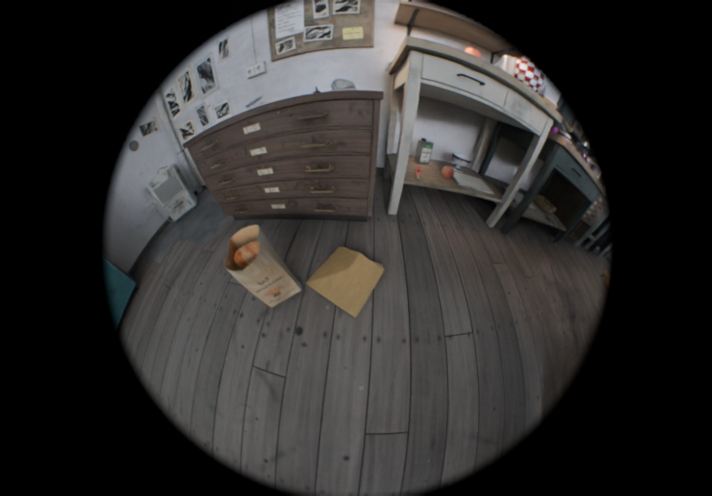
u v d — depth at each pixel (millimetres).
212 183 580
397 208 832
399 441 224
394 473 138
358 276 581
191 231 817
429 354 413
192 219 924
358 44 430
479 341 414
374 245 722
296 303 537
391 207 830
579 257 624
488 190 717
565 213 628
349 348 440
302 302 541
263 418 250
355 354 427
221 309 485
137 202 493
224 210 745
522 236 793
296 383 353
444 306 523
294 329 476
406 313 516
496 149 835
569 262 599
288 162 529
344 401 325
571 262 596
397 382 362
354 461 180
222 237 763
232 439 157
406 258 674
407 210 902
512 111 287
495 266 631
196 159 449
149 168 537
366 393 343
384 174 1156
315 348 436
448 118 772
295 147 480
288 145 471
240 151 467
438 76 295
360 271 592
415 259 670
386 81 644
